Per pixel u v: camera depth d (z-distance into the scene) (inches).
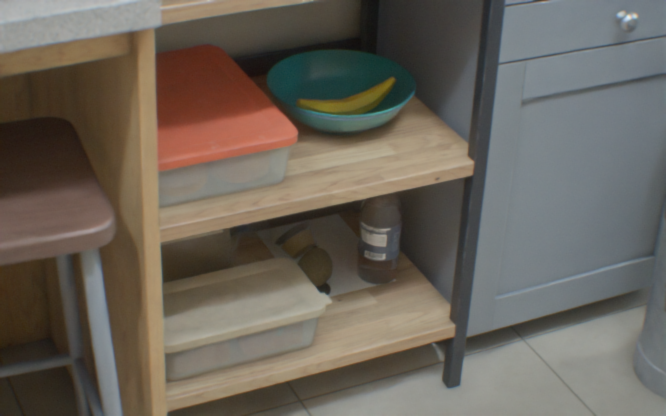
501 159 86.09
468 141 85.78
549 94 85.49
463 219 85.16
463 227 85.37
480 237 88.84
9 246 61.59
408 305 90.85
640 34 85.89
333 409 89.75
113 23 57.69
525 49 82.29
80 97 72.09
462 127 86.12
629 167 92.23
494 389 92.16
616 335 97.91
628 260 97.22
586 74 85.59
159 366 70.01
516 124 85.13
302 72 88.09
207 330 81.75
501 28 77.92
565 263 94.32
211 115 78.94
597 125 88.79
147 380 71.05
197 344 81.42
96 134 70.36
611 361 95.24
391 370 93.55
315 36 92.99
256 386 84.08
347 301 90.97
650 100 89.82
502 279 92.30
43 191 65.60
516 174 87.80
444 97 87.49
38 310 93.44
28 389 90.00
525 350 96.03
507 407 90.55
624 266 96.88
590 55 84.91
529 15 81.06
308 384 91.89
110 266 73.45
